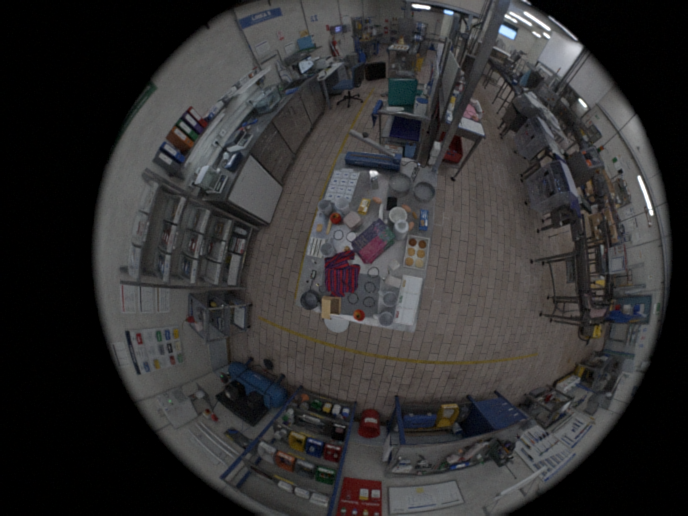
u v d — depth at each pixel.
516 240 1.917
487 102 2.549
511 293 1.794
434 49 3.162
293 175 2.071
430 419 1.199
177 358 0.584
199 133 0.586
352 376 1.636
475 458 0.596
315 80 1.522
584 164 0.871
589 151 0.705
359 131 2.207
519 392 1.485
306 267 1.006
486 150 2.186
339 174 1.113
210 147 0.915
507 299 1.782
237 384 1.055
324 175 2.059
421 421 1.197
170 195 0.612
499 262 1.865
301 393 1.469
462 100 0.488
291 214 1.966
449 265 1.861
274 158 1.599
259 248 1.891
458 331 1.729
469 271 1.848
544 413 0.896
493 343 1.685
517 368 1.587
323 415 1.410
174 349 0.587
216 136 0.914
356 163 1.104
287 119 1.491
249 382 1.183
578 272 1.040
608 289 0.909
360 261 1.014
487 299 1.788
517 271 1.843
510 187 2.066
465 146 2.181
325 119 2.286
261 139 1.250
